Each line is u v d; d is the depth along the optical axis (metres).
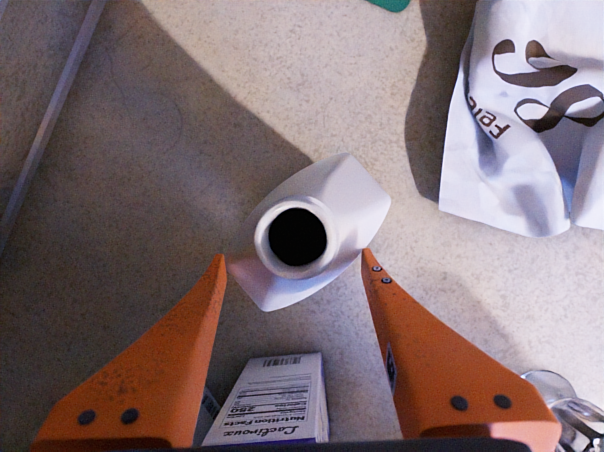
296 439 0.255
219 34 0.422
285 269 0.141
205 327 0.149
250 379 0.361
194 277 0.425
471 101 0.376
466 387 0.116
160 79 0.427
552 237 0.400
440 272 0.407
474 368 0.122
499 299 0.404
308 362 0.387
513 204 0.393
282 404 0.304
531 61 0.338
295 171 0.417
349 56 0.413
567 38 0.364
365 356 0.413
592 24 0.370
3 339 0.440
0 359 0.440
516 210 0.392
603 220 0.367
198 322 0.147
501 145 0.366
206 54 0.423
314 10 0.415
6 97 0.375
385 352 0.146
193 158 0.424
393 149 0.410
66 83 0.432
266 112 0.419
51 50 0.401
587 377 0.398
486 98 0.376
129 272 0.430
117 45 0.430
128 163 0.429
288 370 0.372
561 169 0.395
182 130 0.425
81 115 0.433
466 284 0.406
